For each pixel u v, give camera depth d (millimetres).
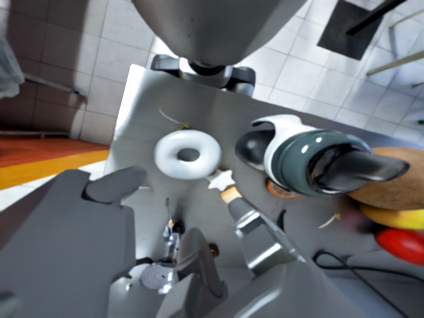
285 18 146
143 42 935
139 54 948
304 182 90
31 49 889
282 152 98
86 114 1002
